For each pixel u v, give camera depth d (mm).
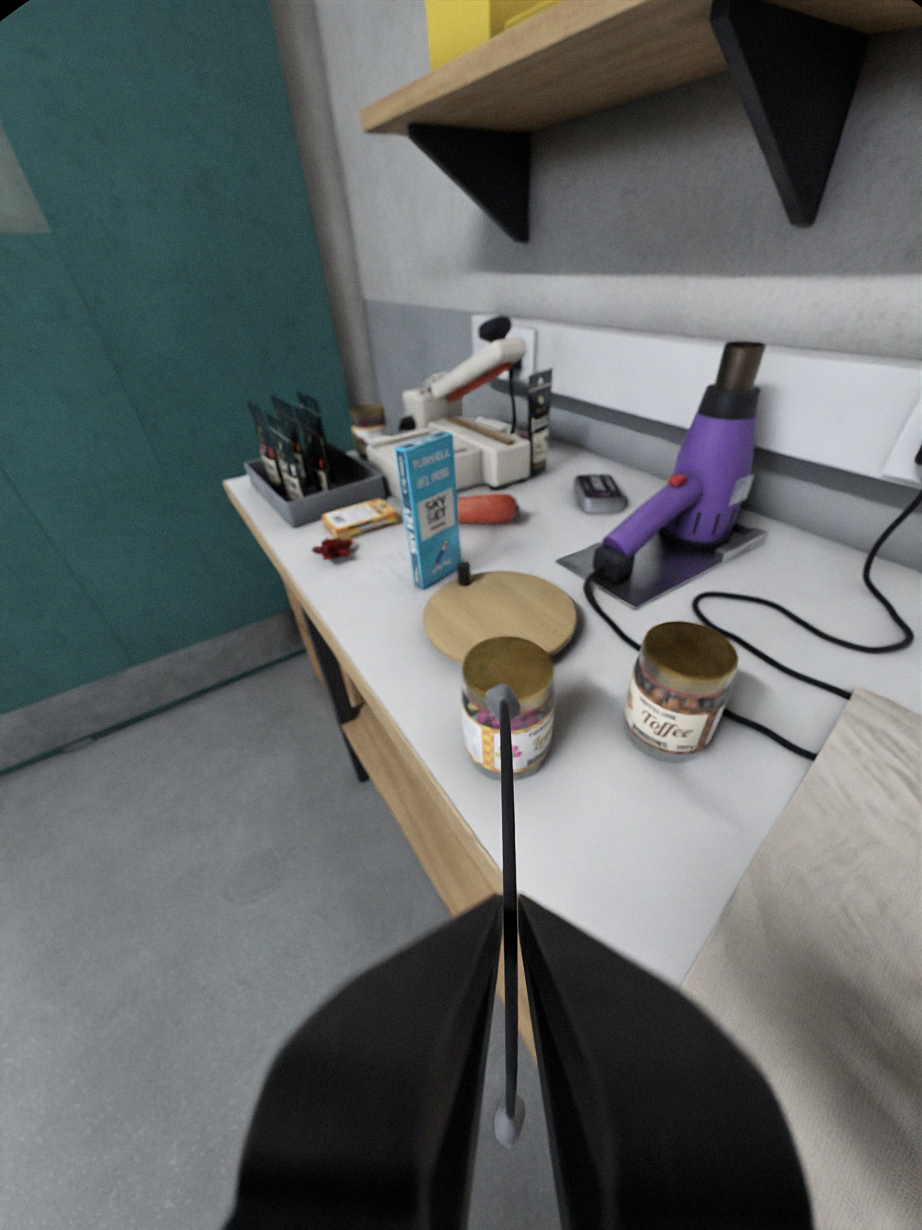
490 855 305
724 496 537
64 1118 873
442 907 1112
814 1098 215
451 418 829
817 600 501
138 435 1215
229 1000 992
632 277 690
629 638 455
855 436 498
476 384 730
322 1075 55
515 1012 119
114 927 1110
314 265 1244
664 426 737
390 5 883
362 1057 57
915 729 362
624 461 826
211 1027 960
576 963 82
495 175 739
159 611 1456
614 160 651
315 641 1040
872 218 470
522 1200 777
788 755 354
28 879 1206
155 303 1113
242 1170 51
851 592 510
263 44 1015
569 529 644
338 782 1384
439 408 845
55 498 1187
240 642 1656
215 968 1037
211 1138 844
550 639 434
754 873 289
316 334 1323
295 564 598
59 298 1029
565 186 724
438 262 1041
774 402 549
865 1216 189
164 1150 837
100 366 1114
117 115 955
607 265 715
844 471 563
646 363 663
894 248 465
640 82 533
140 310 1105
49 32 861
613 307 732
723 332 616
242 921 1106
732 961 255
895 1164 199
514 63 459
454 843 956
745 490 543
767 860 294
